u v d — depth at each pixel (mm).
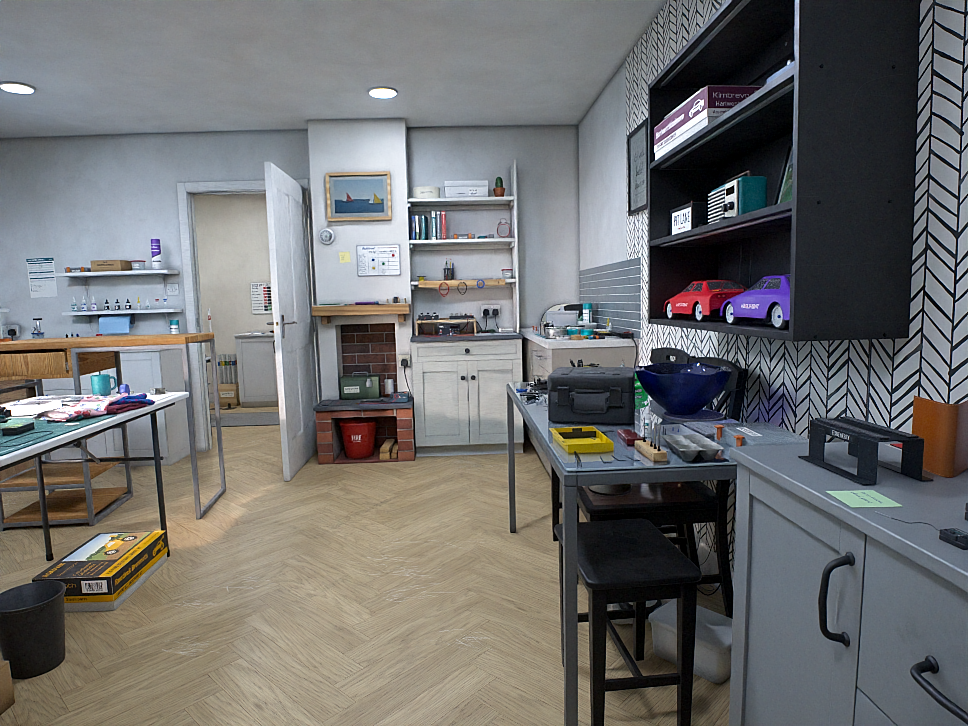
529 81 3629
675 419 1901
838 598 909
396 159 4321
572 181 4628
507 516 3153
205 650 1977
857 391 1482
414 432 4396
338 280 4396
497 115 4296
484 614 2173
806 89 1235
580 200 4592
